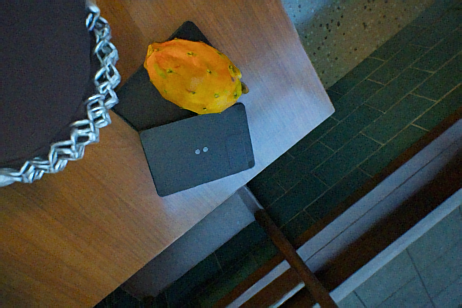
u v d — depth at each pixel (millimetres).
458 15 1194
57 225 375
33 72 109
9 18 87
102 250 410
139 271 815
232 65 308
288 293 692
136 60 329
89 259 409
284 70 389
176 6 321
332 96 1276
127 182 382
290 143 438
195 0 324
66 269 404
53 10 97
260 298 716
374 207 867
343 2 1196
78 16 109
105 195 380
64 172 352
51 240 381
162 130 348
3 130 117
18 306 403
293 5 1138
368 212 867
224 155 378
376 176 853
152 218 415
